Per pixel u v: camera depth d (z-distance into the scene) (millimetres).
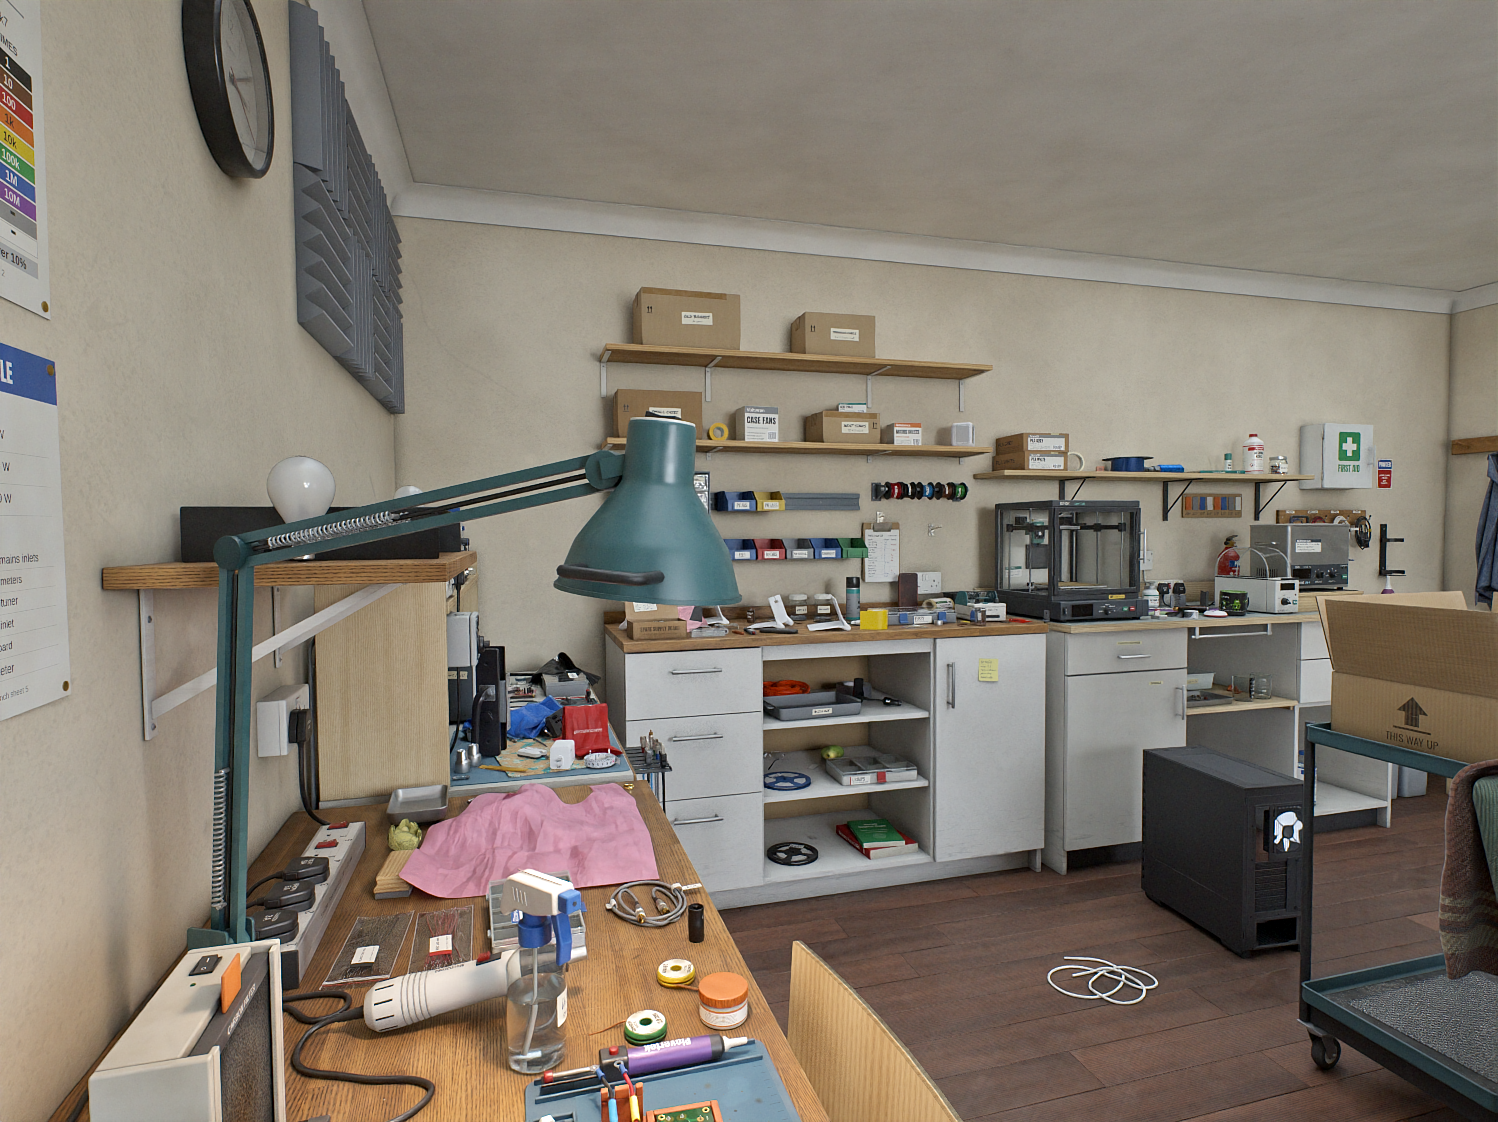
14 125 654
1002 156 2494
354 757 1485
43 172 693
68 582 723
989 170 2590
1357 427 3756
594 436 2917
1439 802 3571
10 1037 629
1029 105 2196
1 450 630
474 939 965
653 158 2489
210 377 1074
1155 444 3596
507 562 2850
